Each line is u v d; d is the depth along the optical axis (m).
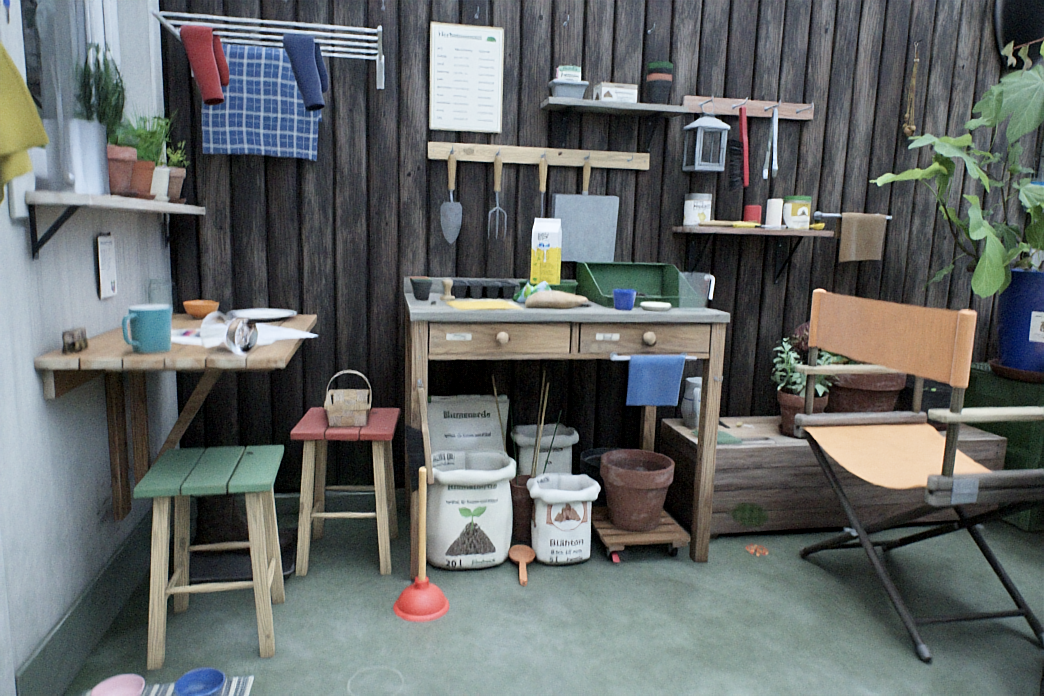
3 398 1.311
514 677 1.630
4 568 1.313
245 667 1.638
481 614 1.894
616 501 2.252
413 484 1.986
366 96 2.371
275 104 2.214
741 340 2.759
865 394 2.506
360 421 2.070
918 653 1.750
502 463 2.254
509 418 2.652
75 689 1.543
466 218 2.481
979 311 2.944
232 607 1.893
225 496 2.218
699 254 2.666
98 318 1.750
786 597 2.033
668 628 1.854
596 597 2.001
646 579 2.115
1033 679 1.681
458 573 2.118
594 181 2.545
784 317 2.792
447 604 1.927
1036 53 2.704
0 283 1.301
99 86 1.609
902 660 1.742
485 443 2.408
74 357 1.446
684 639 1.805
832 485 2.084
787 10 2.584
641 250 2.621
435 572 2.119
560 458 2.486
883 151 2.741
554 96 2.386
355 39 2.317
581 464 2.553
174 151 2.271
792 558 2.284
